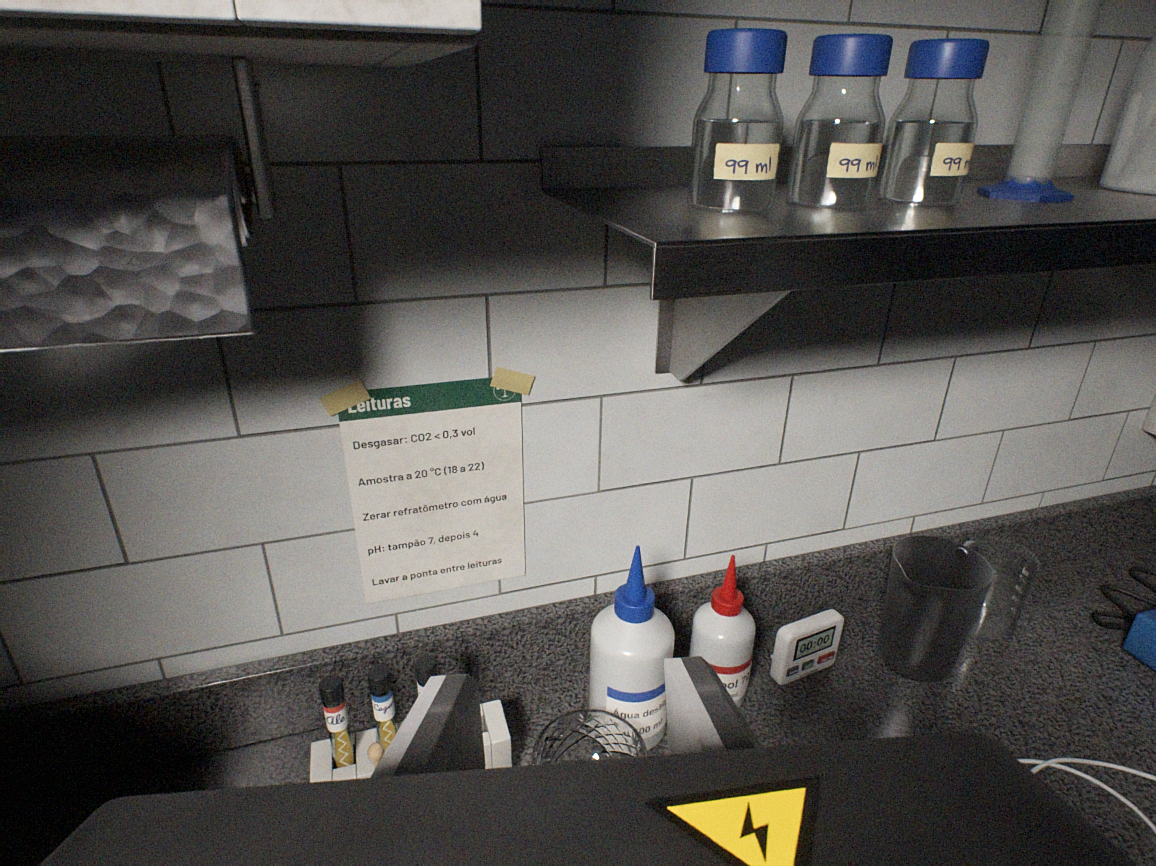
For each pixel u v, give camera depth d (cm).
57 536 53.6
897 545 73.6
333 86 46.9
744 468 71.9
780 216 43.1
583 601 71.3
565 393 62.0
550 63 50.4
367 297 53.3
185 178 34.2
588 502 67.6
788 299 65.0
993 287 72.1
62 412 50.1
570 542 69.0
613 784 6.7
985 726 67.7
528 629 69.1
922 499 82.3
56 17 19.5
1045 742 66.1
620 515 69.5
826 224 40.6
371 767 56.3
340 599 63.7
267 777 61.5
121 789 60.3
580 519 68.2
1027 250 42.5
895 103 60.1
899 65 58.7
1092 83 65.4
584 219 56.0
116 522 54.6
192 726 61.9
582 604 70.9
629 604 59.7
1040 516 87.2
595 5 49.8
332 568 62.1
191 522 56.4
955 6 58.1
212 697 61.2
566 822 6.2
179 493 55.1
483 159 51.8
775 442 71.7
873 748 7.0
